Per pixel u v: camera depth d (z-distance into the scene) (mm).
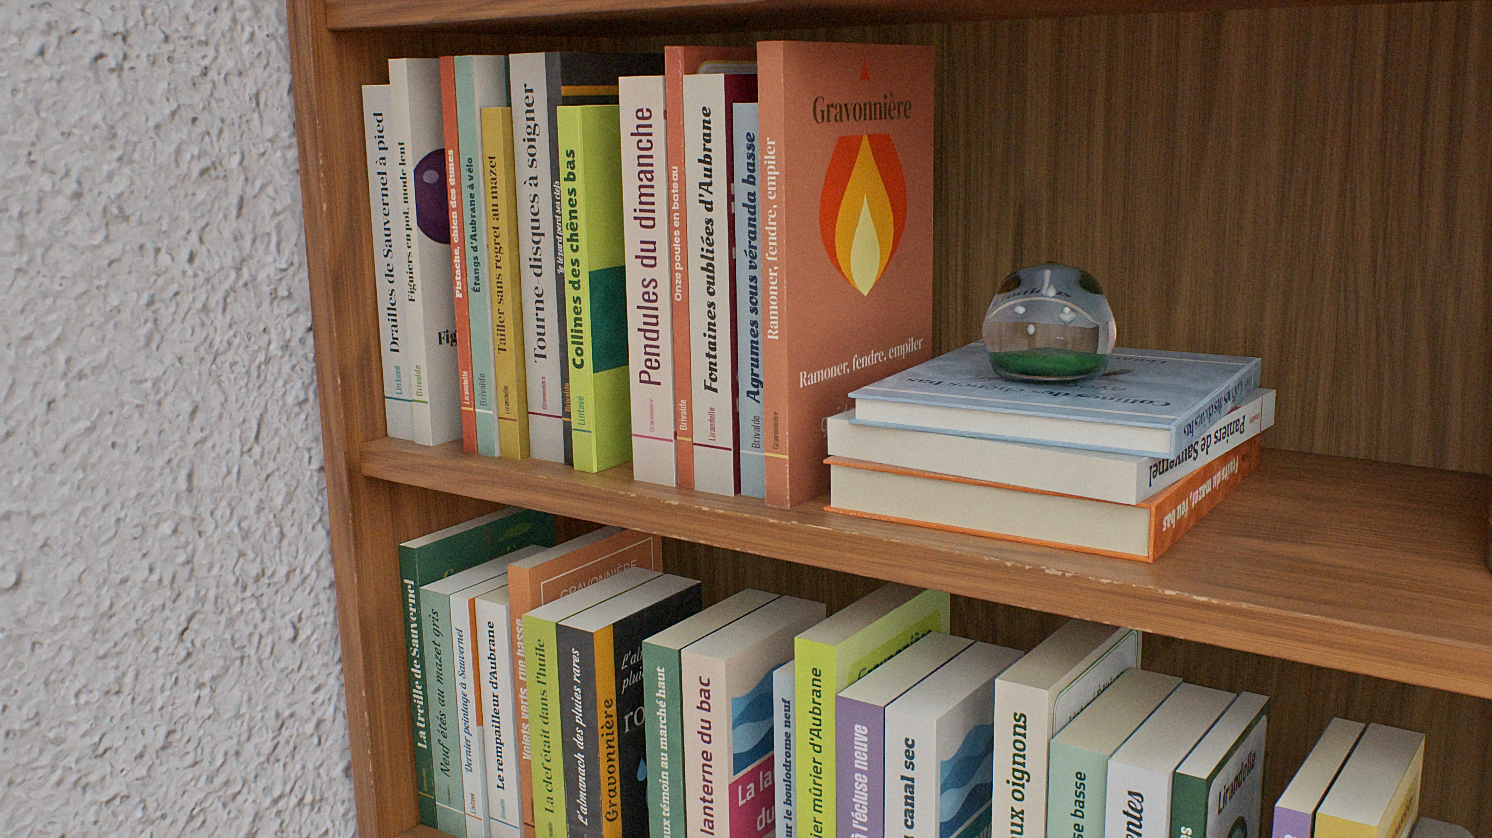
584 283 809
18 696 789
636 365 800
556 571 921
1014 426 690
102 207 800
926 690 771
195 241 851
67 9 770
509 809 948
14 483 775
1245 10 821
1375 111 792
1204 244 861
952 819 765
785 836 818
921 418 715
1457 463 802
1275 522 713
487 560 1002
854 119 765
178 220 840
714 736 832
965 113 935
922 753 742
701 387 777
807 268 743
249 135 874
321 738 972
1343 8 791
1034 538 689
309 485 941
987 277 948
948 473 709
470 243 851
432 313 894
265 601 922
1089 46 878
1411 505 737
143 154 817
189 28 832
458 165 845
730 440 773
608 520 804
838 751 774
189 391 859
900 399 716
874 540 704
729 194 746
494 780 951
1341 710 867
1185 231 866
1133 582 632
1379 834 622
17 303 765
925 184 839
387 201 892
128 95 805
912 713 742
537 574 906
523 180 832
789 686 795
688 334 777
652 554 1003
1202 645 911
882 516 730
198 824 897
